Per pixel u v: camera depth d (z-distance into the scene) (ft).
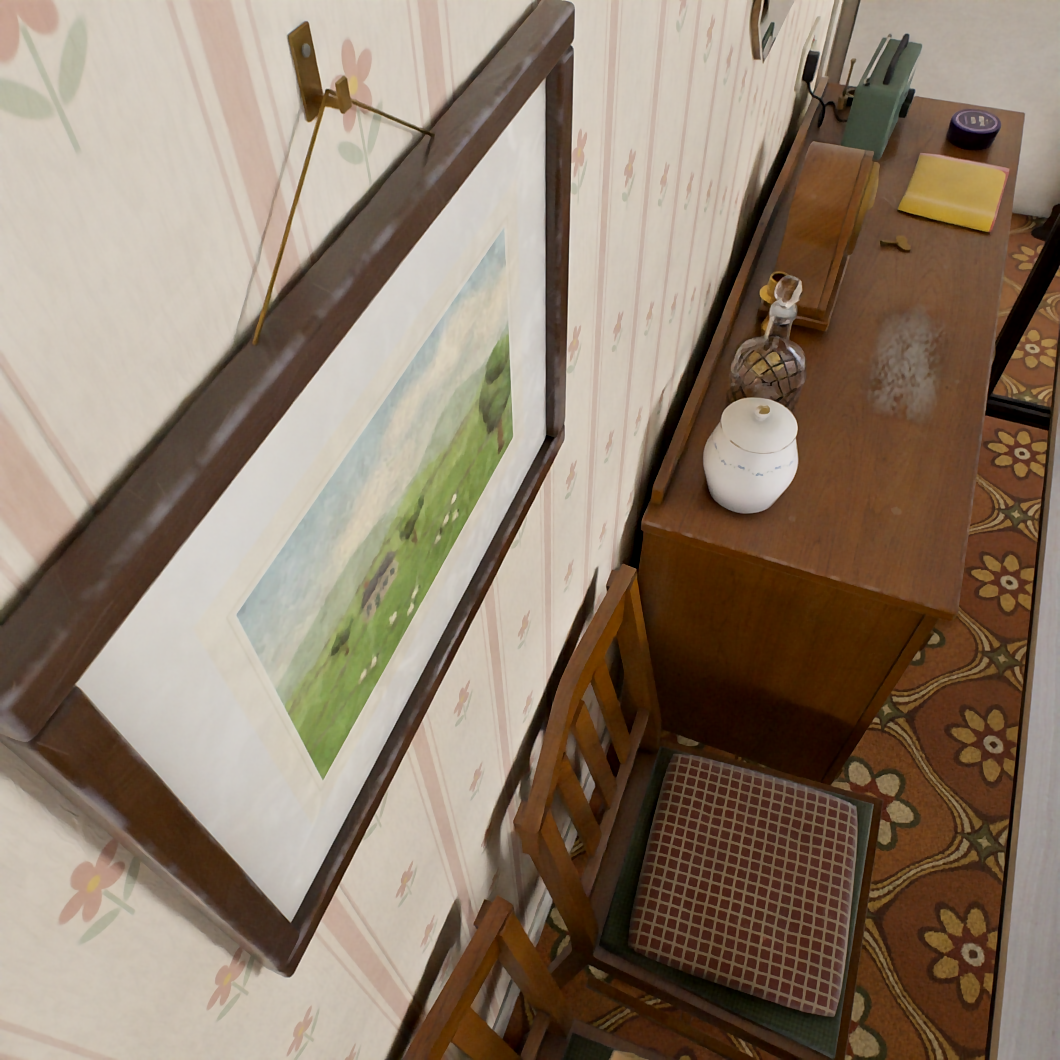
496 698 2.860
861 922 4.478
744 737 5.690
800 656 4.774
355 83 1.126
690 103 3.026
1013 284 9.592
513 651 2.895
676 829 4.601
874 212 5.844
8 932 0.971
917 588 4.085
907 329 5.148
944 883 5.921
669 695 5.656
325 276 1.115
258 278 1.054
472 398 1.750
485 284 1.638
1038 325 9.185
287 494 1.185
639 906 4.397
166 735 1.081
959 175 6.014
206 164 0.917
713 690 5.397
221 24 0.880
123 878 1.151
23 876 0.968
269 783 1.393
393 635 1.722
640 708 4.683
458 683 2.385
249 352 1.034
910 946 5.697
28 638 0.809
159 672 1.029
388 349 1.341
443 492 1.751
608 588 3.942
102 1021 1.202
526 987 3.595
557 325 2.065
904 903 5.854
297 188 1.035
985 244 5.598
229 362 1.027
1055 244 6.363
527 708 3.402
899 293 5.343
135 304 0.880
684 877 4.454
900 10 9.176
